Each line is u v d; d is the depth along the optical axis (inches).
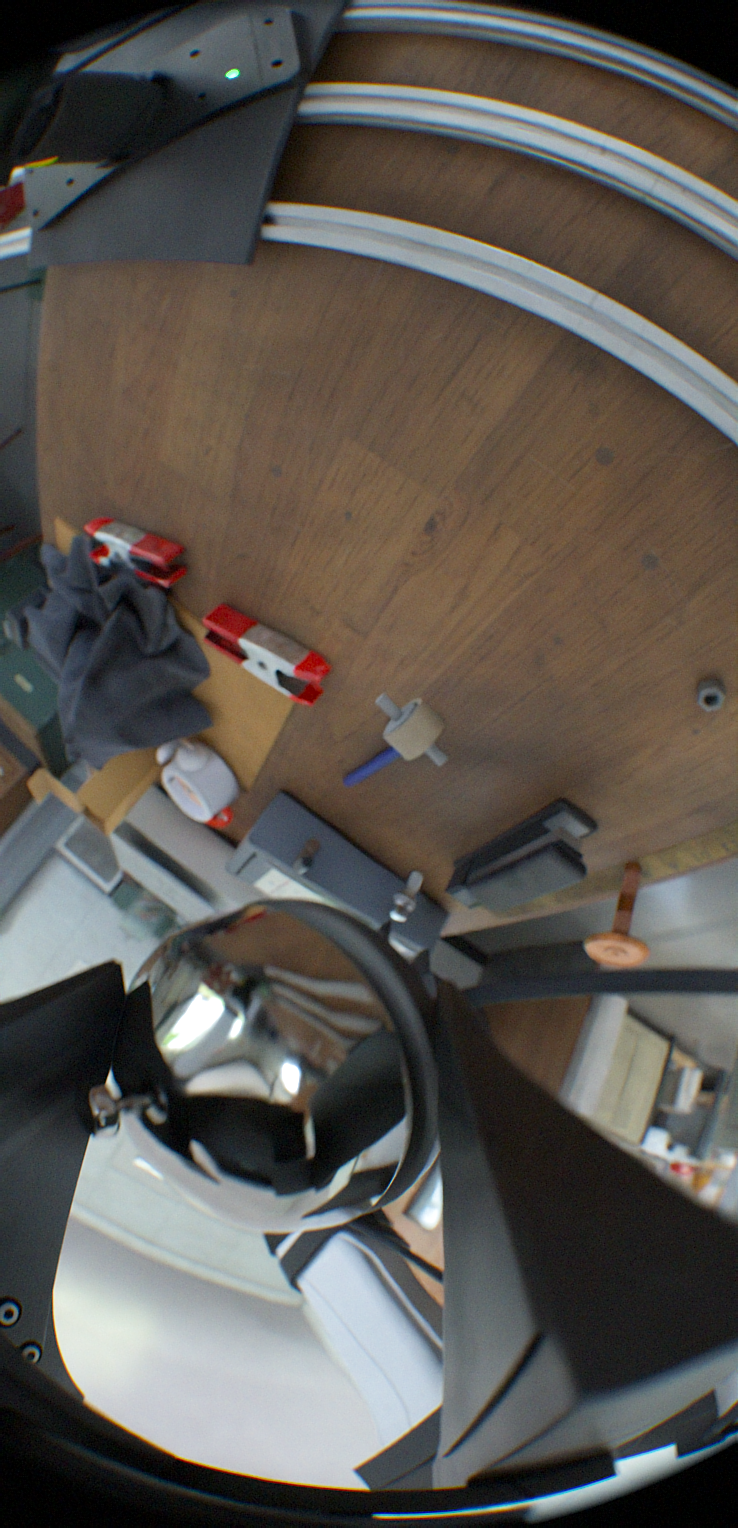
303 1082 2.57
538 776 12.24
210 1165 2.36
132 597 15.00
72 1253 41.60
